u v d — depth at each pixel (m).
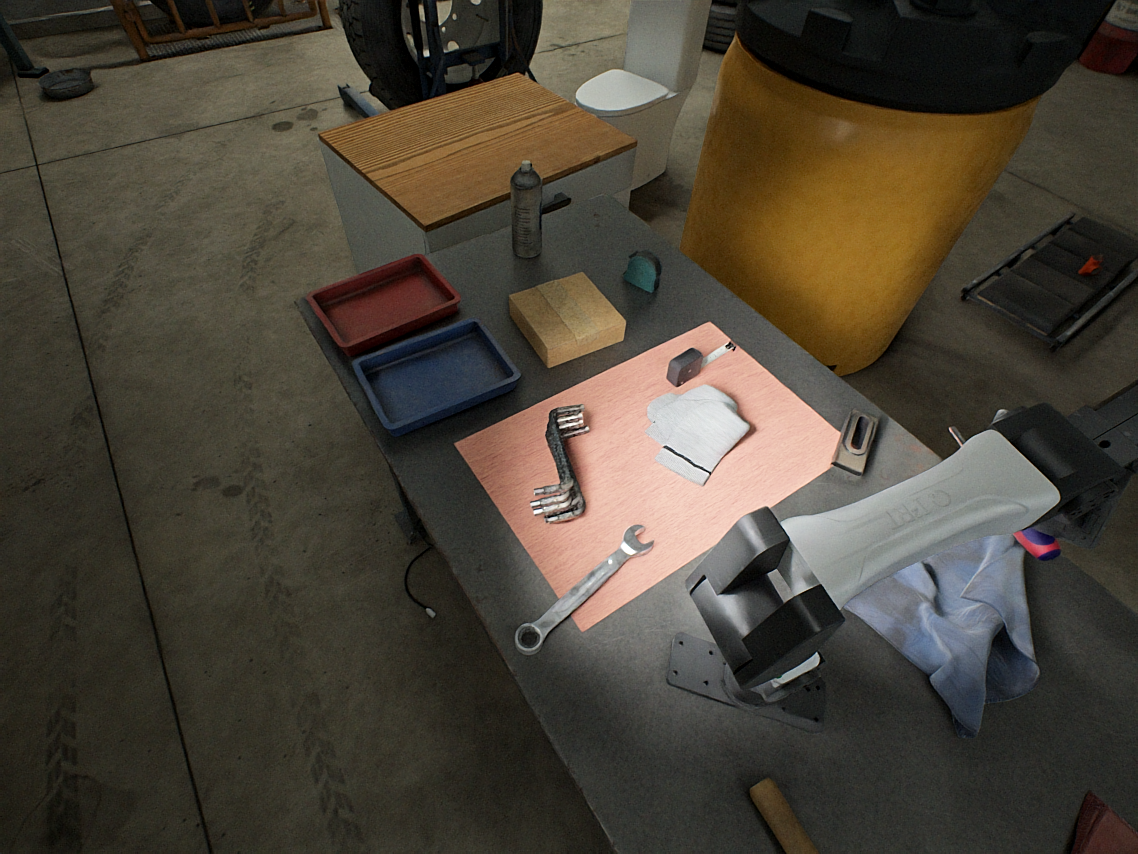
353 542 1.809
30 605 1.658
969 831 0.673
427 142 1.748
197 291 2.491
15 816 1.360
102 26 4.174
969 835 0.671
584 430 0.980
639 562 0.862
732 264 2.079
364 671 1.580
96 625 1.631
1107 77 4.223
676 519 0.908
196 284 2.518
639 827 0.665
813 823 0.673
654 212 2.972
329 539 1.813
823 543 0.398
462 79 3.154
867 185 1.673
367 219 1.800
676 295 1.237
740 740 0.723
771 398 1.068
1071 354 2.434
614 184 1.853
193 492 1.898
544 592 0.830
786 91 1.649
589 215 1.407
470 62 2.923
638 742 0.718
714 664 0.767
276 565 1.755
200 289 2.499
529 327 1.102
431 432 0.996
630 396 1.059
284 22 4.323
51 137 3.222
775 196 1.819
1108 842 0.665
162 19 4.293
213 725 1.489
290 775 1.428
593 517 0.906
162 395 2.139
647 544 0.864
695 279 1.272
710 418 0.969
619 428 1.014
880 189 1.674
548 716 0.732
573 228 1.373
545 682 0.757
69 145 3.177
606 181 1.821
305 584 1.722
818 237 1.831
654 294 1.237
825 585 0.383
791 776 0.701
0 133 3.230
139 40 3.759
